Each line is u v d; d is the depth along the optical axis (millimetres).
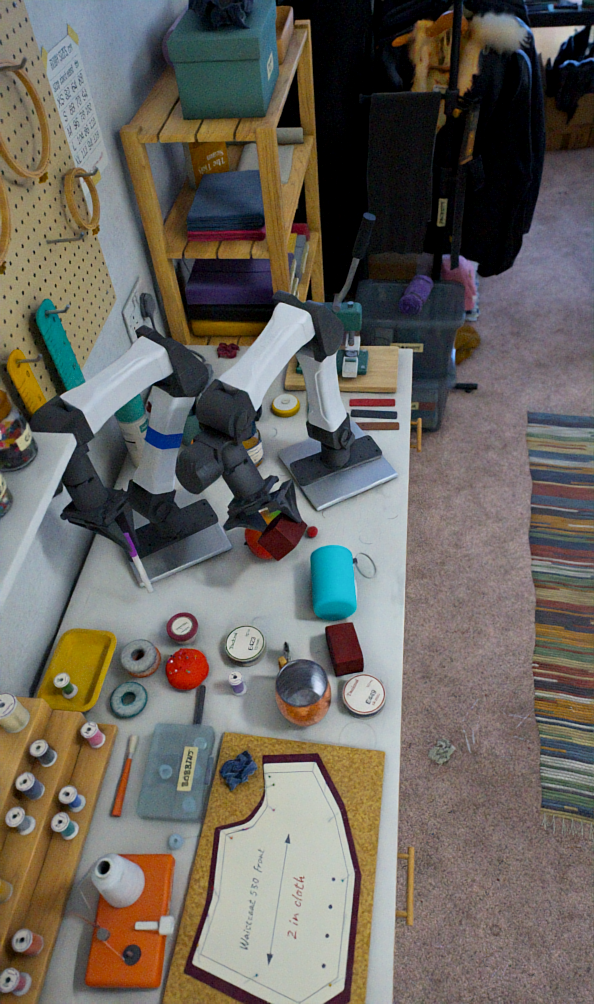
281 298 1152
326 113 2383
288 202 1824
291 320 1128
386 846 1046
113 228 1537
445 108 2009
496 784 1818
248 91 1476
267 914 985
